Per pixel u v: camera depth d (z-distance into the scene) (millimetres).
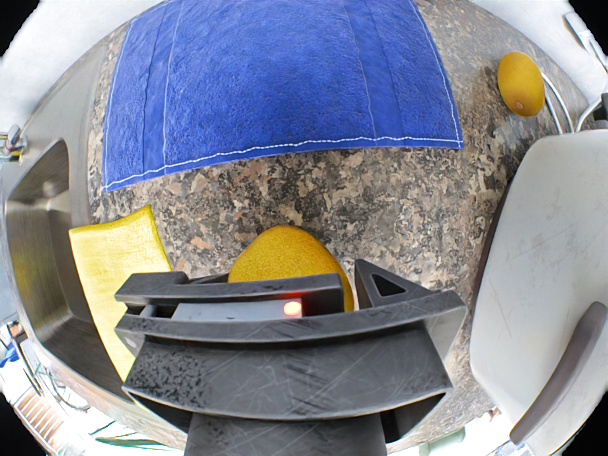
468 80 126
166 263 144
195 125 128
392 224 141
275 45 121
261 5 115
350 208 140
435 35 121
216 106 127
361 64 123
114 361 151
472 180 138
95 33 95
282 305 61
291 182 138
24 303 170
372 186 138
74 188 133
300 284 65
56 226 310
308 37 120
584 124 118
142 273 78
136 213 139
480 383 109
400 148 135
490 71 123
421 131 129
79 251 134
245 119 128
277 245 102
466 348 158
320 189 139
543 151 84
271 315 58
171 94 125
